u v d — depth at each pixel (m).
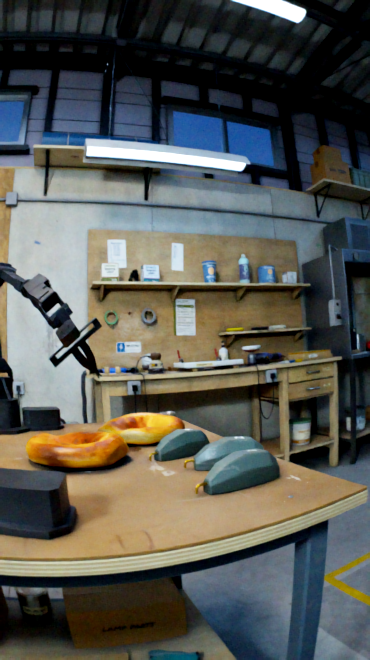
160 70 3.604
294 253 3.773
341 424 3.596
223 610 1.214
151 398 3.097
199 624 0.884
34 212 2.985
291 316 3.651
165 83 3.713
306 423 3.041
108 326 3.049
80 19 3.006
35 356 2.826
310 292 3.665
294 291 3.639
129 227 3.253
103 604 0.805
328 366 3.088
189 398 3.208
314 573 0.462
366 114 4.675
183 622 0.837
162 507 0.489
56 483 0.413
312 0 2.879
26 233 2.939
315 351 3.097
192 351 3.259
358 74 3.870
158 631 0.807
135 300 3.158
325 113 4.341
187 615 0.937
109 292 3.093
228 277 3.479
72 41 3.078
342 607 1.080
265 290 3.592
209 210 3.539
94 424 1.172
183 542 0.377
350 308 3.759
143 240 3.258
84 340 0.917
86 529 0.404
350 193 4.016
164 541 0.380
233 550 0.388
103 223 3.179
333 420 3.058
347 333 3.143
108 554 0.343
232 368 2.845
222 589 1.385
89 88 3.417
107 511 0.469
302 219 3.880
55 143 2.879
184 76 3.689
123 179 3.297
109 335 3.040
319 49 3.382
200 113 3.759
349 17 2.904
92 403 2.926
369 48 3.538
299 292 3.724
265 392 3.268
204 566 0.412
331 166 3.788
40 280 0.946
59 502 0.393
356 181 3.914
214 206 3.564
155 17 3.088
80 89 3.383
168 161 2.859
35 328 2.859
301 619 0.446
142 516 0.456
